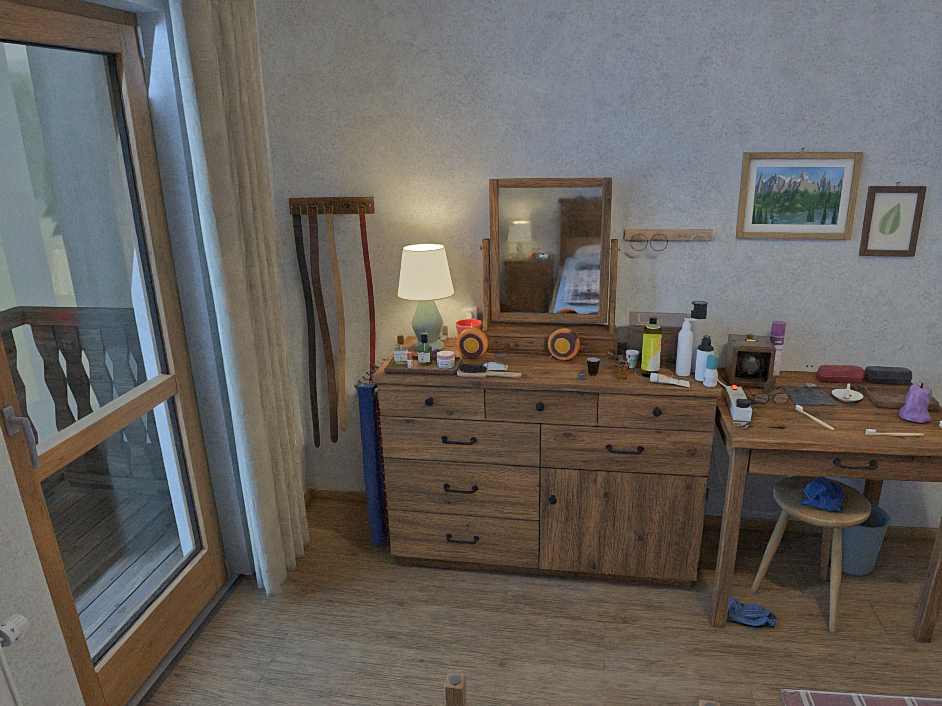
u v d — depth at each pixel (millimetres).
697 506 2338
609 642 2255
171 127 2104
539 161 2534
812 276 2490
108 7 1882
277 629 2354
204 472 2440
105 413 1935
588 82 2412
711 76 2332
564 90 2436
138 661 2077
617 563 2472
